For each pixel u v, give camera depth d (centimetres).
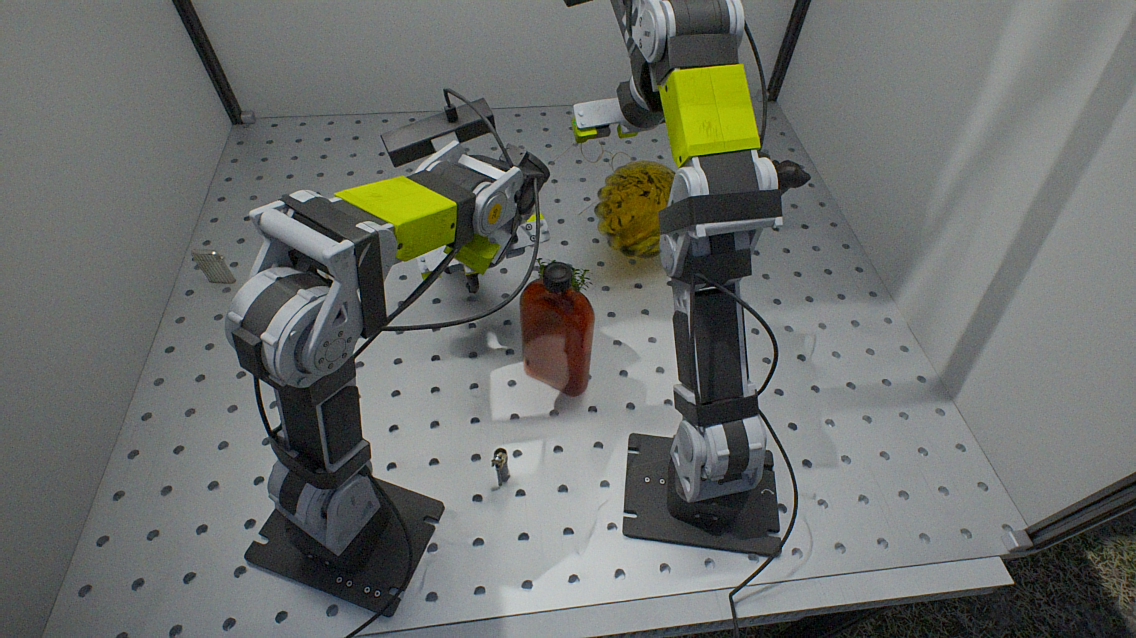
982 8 71.5
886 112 90.0
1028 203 67.3
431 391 80.1
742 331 59.7
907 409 80.1
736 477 61.5
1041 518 69.0
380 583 63.9
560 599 64.4
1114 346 59.2
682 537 67.8
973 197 74.9
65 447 65.8
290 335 41.4
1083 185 61.0
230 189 102.6
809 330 87.7
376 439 75.1
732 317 59.3
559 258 95.1
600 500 71.1
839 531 69.8
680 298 59.7
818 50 107.1
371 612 63.1
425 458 73.7
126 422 75.5
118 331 76.0
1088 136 60.1
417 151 66.2
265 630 61.8
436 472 72.7
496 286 91.1
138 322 80.1
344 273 41.8
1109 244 58.9
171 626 61.8
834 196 105.5
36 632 60.4
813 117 110.4
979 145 73.4
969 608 145.4
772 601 65.2
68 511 65.6
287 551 65.7
